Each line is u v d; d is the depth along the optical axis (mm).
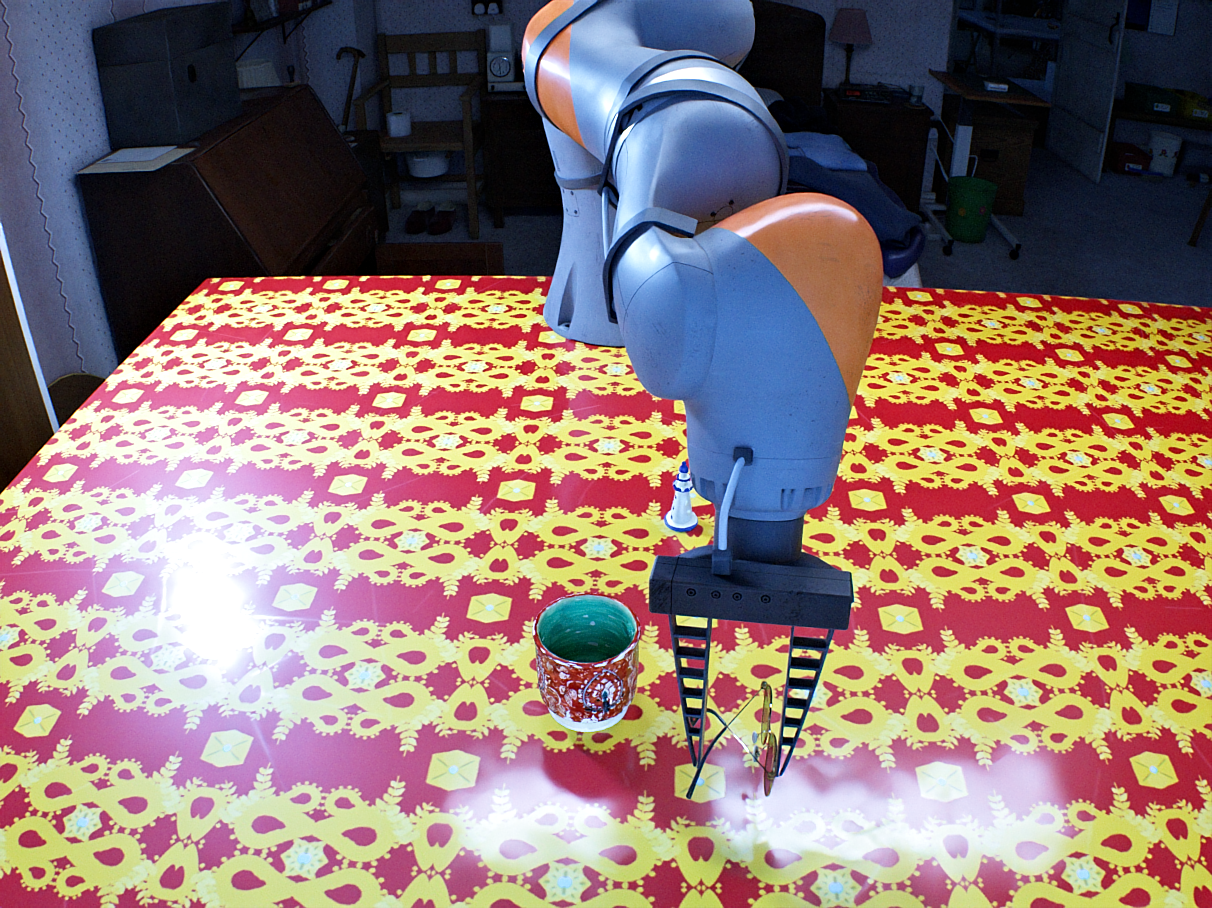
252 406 1228
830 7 4155
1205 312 1502
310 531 999
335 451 1133
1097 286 3902
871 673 818
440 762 740
